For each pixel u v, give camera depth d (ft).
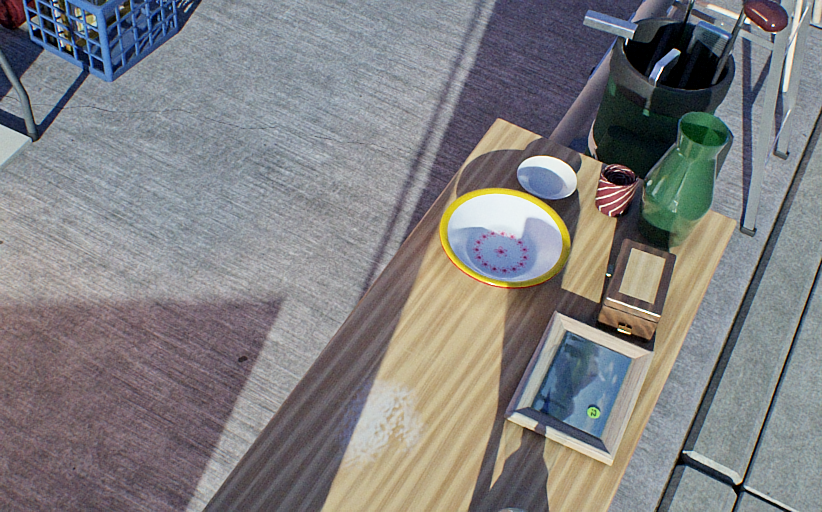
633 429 5.131
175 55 10.886
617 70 7.127
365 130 10.458
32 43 10.764
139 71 10.663
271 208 9.635
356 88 10.859
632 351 5.365
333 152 10.204
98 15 9.864
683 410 8.667
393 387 5.138
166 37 10.956
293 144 10.215
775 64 8.854
